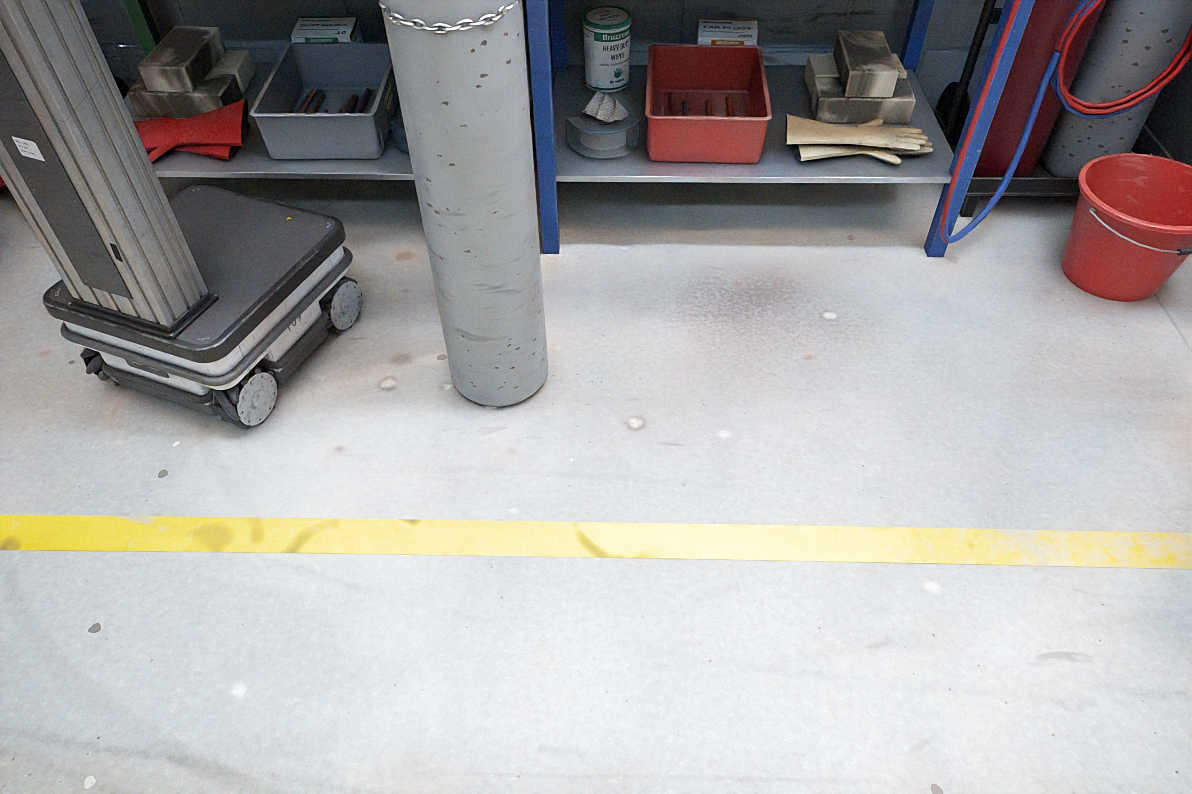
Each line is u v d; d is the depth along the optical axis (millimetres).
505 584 1468
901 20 2320
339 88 2247
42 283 2043
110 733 1298
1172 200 1984
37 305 1987
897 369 1827
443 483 1621
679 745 1277
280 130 1955
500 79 1266
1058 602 1440
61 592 1465
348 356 1864
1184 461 1649
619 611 1431
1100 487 1607
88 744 1287
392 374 1825
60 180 1348
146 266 1457
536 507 1580
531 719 1306
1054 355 1854
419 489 1611
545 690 1337
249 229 1768
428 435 1705
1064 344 1878
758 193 2296
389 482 1623
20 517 1573
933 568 1486
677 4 2301
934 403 1758
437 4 1163
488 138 1317
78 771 1260
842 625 1412
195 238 1747
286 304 1693
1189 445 1677
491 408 1755
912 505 1579
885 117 2104
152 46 2318
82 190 1348
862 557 1501
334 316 1853
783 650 1381
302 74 2223
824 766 1256
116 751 1279
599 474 1633
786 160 2005
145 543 1531
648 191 2306
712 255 2108
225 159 2019
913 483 1615
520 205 1438
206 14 2352
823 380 1805
